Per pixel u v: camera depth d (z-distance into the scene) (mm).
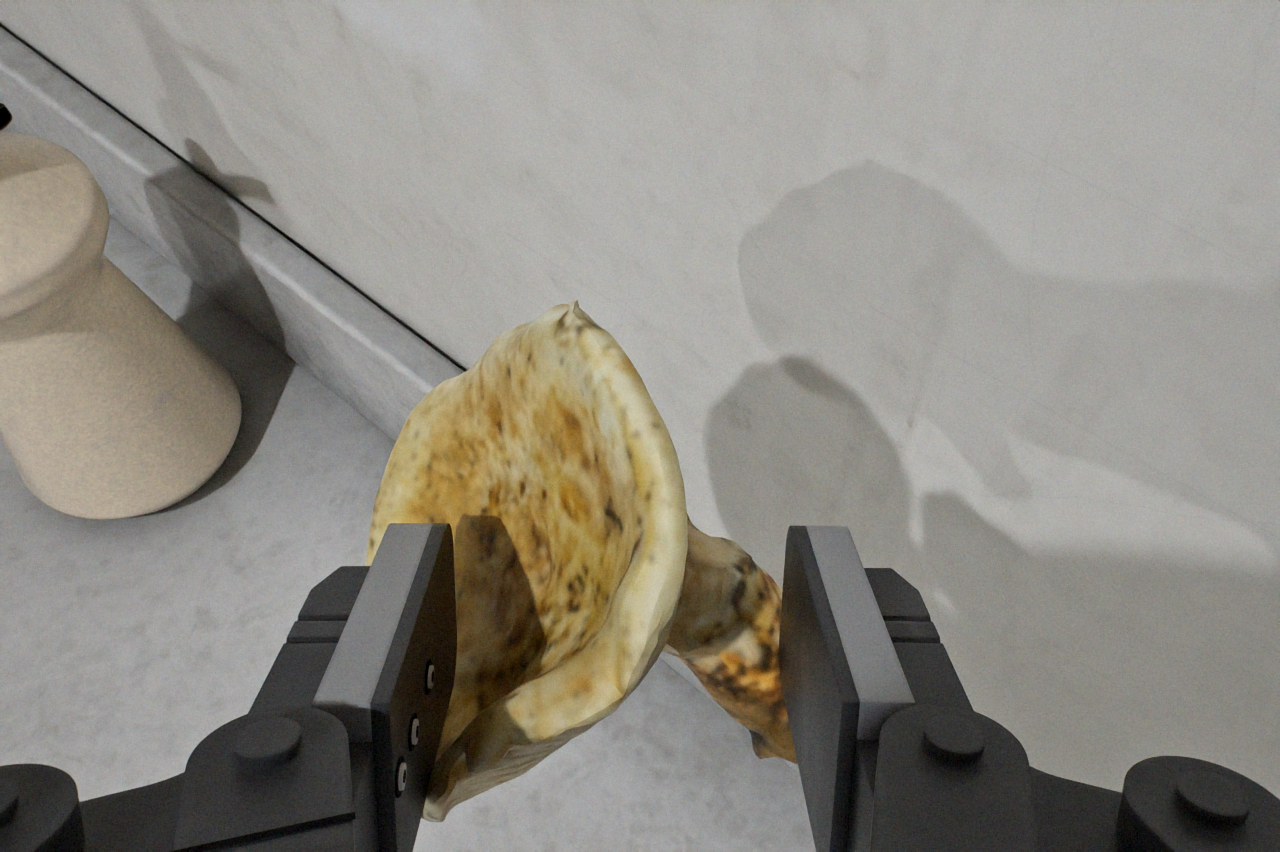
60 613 404
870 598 121
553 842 357
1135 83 141
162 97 401
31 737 381
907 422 221
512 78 237
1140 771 96
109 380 373
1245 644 198
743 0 177
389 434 435
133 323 377
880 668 109
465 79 251
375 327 381
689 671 372
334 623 121
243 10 307
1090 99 147
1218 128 138
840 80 173
